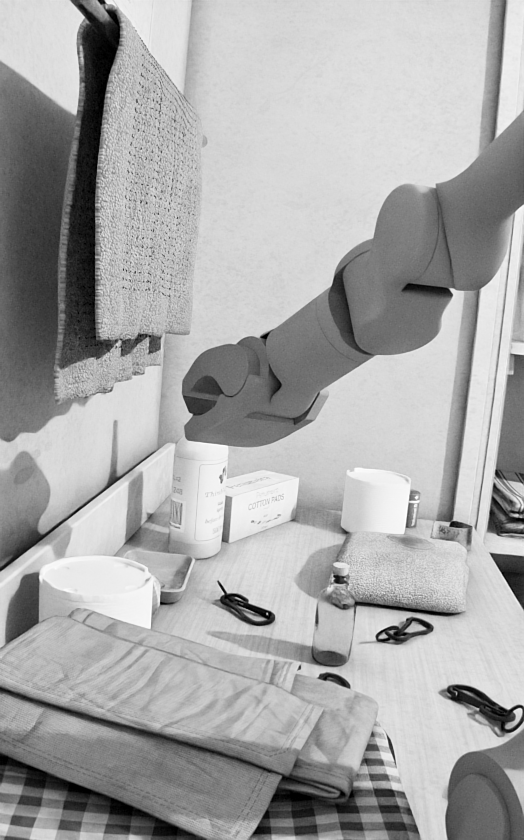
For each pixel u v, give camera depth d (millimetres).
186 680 471
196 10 1264
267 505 1187
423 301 523
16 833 356
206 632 803
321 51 1255
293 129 1279
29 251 728
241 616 846
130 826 373
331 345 583
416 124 1258
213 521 1031
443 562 933
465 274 494
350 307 565
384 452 1346
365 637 823
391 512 1177
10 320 703
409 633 823
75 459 934
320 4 1243
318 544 1143
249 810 374
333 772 402
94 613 558
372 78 1254
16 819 366
